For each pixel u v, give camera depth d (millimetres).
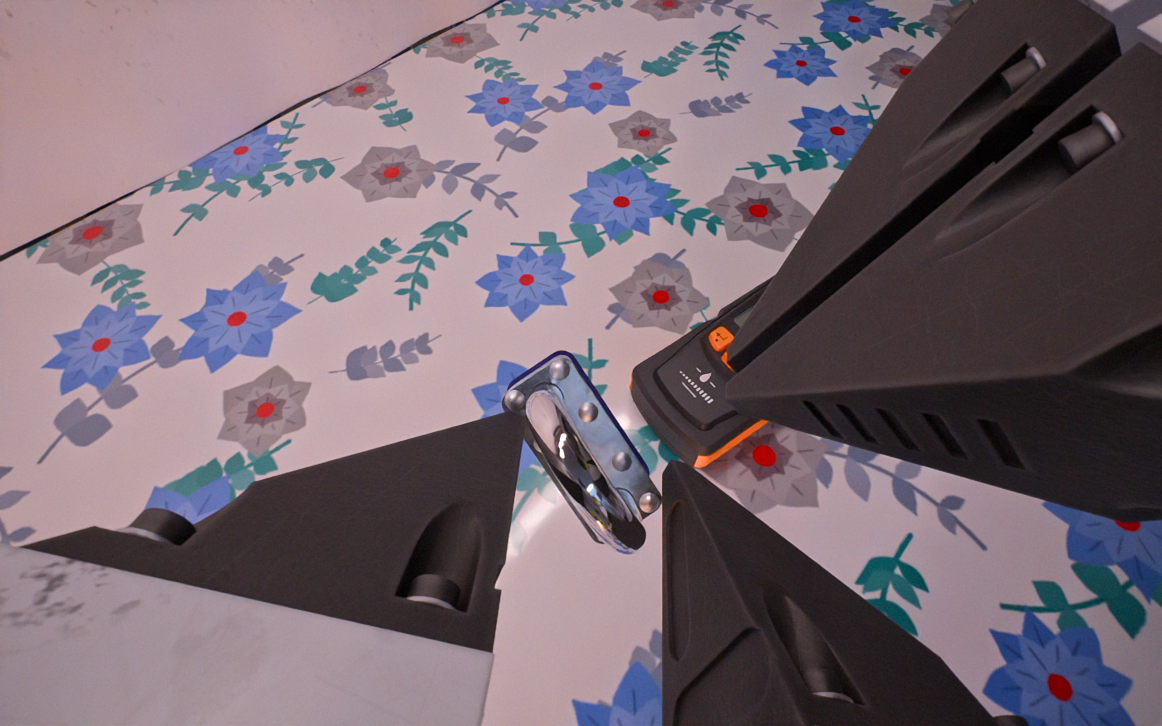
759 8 539
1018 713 233
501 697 239
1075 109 55
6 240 379
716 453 275
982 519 276
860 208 83
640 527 88
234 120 437
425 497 71
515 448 95
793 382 79
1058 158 57
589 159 425
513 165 423
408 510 67
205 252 380
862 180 86
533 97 468
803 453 296
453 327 343
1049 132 56
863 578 263
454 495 74
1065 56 59
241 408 316
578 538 275
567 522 279
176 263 375
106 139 383
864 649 71
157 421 312
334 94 475
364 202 404
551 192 406
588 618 255
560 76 484
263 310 353
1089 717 232
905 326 63
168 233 390
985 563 265
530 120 452
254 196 409
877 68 482
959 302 57
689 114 452
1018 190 60
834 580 87
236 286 364
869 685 64
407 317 348
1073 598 257
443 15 520
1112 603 255
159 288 364
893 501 282
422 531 64
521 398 111
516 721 235
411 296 357
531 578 265
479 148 434
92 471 297
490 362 330
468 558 65
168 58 381
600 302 352
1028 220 54
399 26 494
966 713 65
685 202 398
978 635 249
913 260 67
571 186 409
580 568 267
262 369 329
